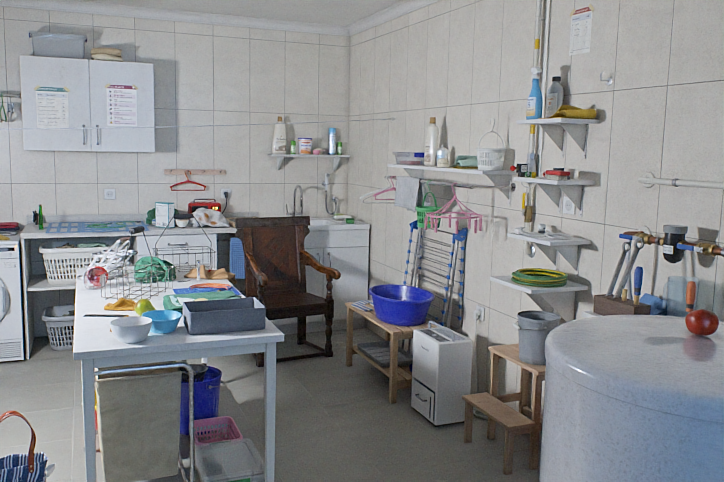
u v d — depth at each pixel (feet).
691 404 3.623
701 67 8.541
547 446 4.549
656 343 4.557
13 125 16.668
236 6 16.880
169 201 18.298
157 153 18.023
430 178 15.313
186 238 16.710
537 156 11.680
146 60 17.626
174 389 8.736
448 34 14.376
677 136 8.918
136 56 17.523
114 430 8.522
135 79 16.537
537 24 11.351
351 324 15.548
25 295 15.510
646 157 9.419
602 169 10.225
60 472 10.368
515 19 12.153
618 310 8.412
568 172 10.129
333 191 20.027
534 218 11.810
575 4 10.674
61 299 17.592
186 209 18.494
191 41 17.985
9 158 16.727
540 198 11.637
